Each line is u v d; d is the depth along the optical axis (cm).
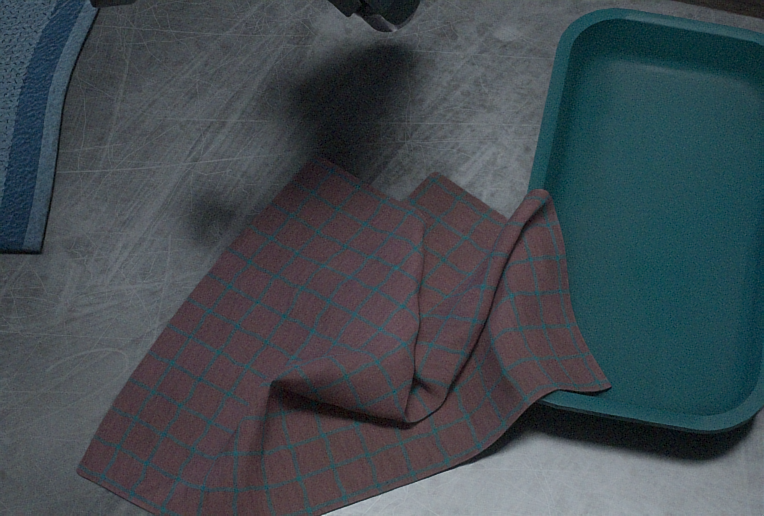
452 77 90.9
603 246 84.5
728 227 84.9
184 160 88.5
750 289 82.6
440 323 81.1
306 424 80.1
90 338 83.0
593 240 84.7
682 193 86.1
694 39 88.9
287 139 89.0
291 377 78.1
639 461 78.7
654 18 88.9
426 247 85.1
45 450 79.8
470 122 89.3
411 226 84.9
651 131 88.2
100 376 81.9
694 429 76.2
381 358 79.1
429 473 78.6
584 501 77.7
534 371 77.9
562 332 81.2
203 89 90.9
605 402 77.1
